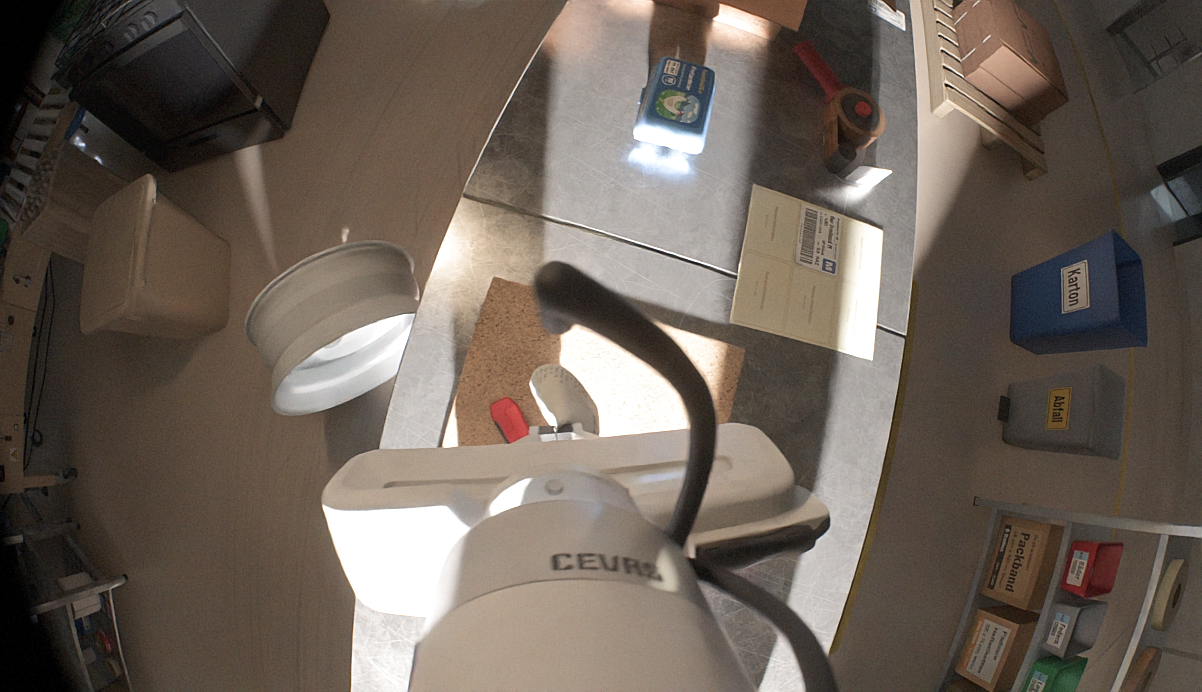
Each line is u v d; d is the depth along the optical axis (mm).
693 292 629
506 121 608
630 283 613
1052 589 1067
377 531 126
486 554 92
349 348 1170
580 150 625
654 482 168
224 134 1026
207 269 988
